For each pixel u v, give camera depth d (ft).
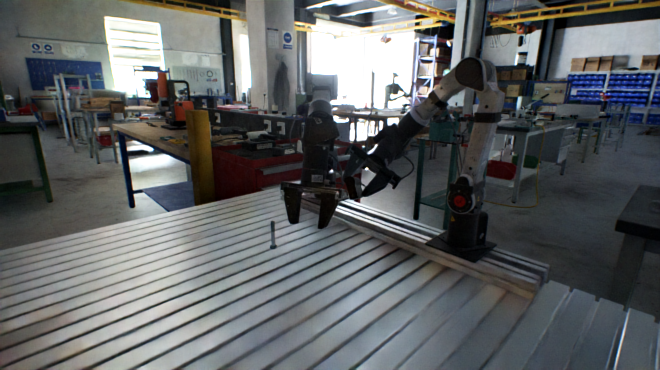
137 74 38.160
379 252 2.896
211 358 1.731
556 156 15.560
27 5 30.915
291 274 2.539
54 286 2.320
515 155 16.373
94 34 34.674
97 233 3.172
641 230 3.225
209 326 1.962
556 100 31.658
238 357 1.747
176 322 1.990
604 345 1.873
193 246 2.939
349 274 2.551
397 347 1.829
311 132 2.435
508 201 12.700
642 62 42.354
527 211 11.668
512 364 1.730
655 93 42.598
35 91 32.471
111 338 1.862
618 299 3.520
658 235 3.143
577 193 13.893
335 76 3.068
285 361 1.721
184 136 7.822
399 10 54.702
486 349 1.828
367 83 62.827
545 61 50.375
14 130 10.659
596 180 16.049
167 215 3.631
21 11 30.728
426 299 2.256
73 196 12.306
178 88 41.243
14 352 1.745
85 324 1.958
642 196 4.105
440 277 2.525
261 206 3.962
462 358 1.763
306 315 2.073
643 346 1.872
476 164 2.465
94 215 10.559
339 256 2.813
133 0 32.740
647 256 8.579
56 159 18.270
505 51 54.716
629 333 1.972
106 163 17.567
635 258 3.360
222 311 2.095
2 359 1.699
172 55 40.107
